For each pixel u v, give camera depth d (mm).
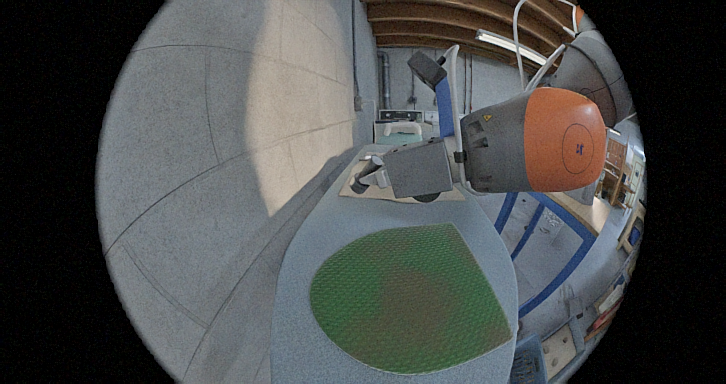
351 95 883
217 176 180
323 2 345
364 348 97
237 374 88
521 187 119
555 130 72
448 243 210
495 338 79
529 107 90
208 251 153
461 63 1823
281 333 106
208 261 149
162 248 73
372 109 1728
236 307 177
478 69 1796
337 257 200
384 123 1842
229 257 194
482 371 56
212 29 81
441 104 150
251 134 246
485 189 150
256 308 227
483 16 805
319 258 207
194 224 135
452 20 948
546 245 957
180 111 95
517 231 1249
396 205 326
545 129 80
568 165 71
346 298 147
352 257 200
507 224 1377
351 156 978
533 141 90
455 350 83
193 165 134
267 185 306
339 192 382
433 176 161
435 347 91
